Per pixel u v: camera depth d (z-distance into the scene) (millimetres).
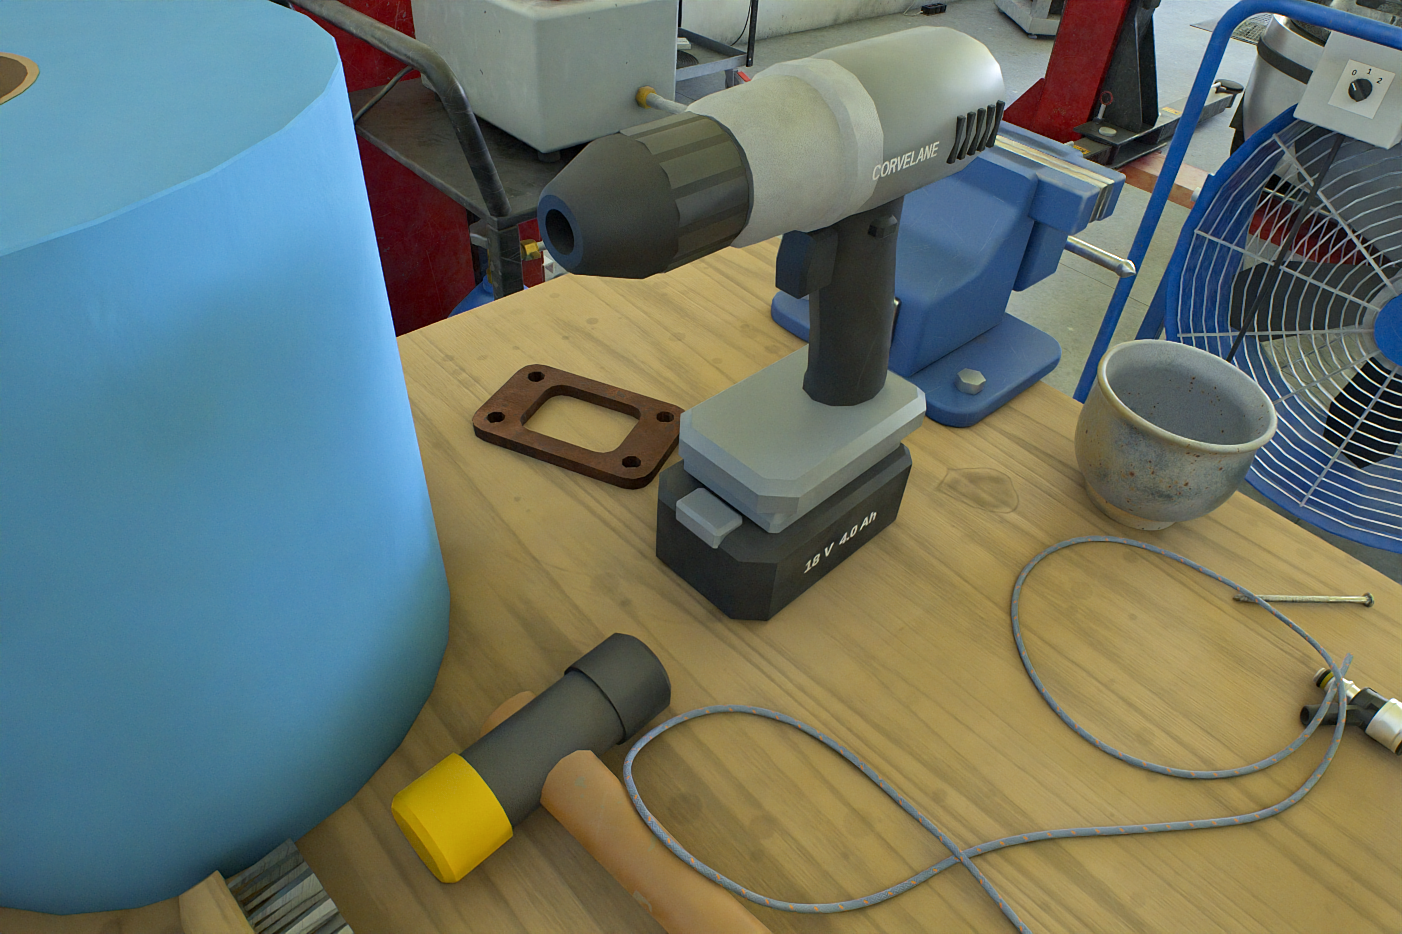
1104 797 346
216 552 227
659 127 247
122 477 196
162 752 249
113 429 189
